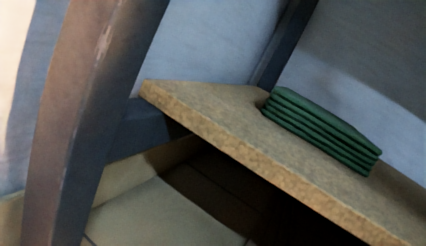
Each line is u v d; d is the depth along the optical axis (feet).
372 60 2.046
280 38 2.354
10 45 0.472
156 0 0.440
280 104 1.080
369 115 2.105
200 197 1.632
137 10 0.415
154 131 0.758
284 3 2.162
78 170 0.501
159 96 0.742
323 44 2.205
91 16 0.397
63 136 0.452
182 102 0.717
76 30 0.413
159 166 1.577
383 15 1.957
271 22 2.121
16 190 0.680
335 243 1.601
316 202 0.598
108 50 0.409
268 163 0.637
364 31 2.044
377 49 2.017
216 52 1.476
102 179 1.064
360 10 2.034
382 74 2.023
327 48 2.195
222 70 1.720
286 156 0.706
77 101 0.426
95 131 0.490
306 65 2.287
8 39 0.461
